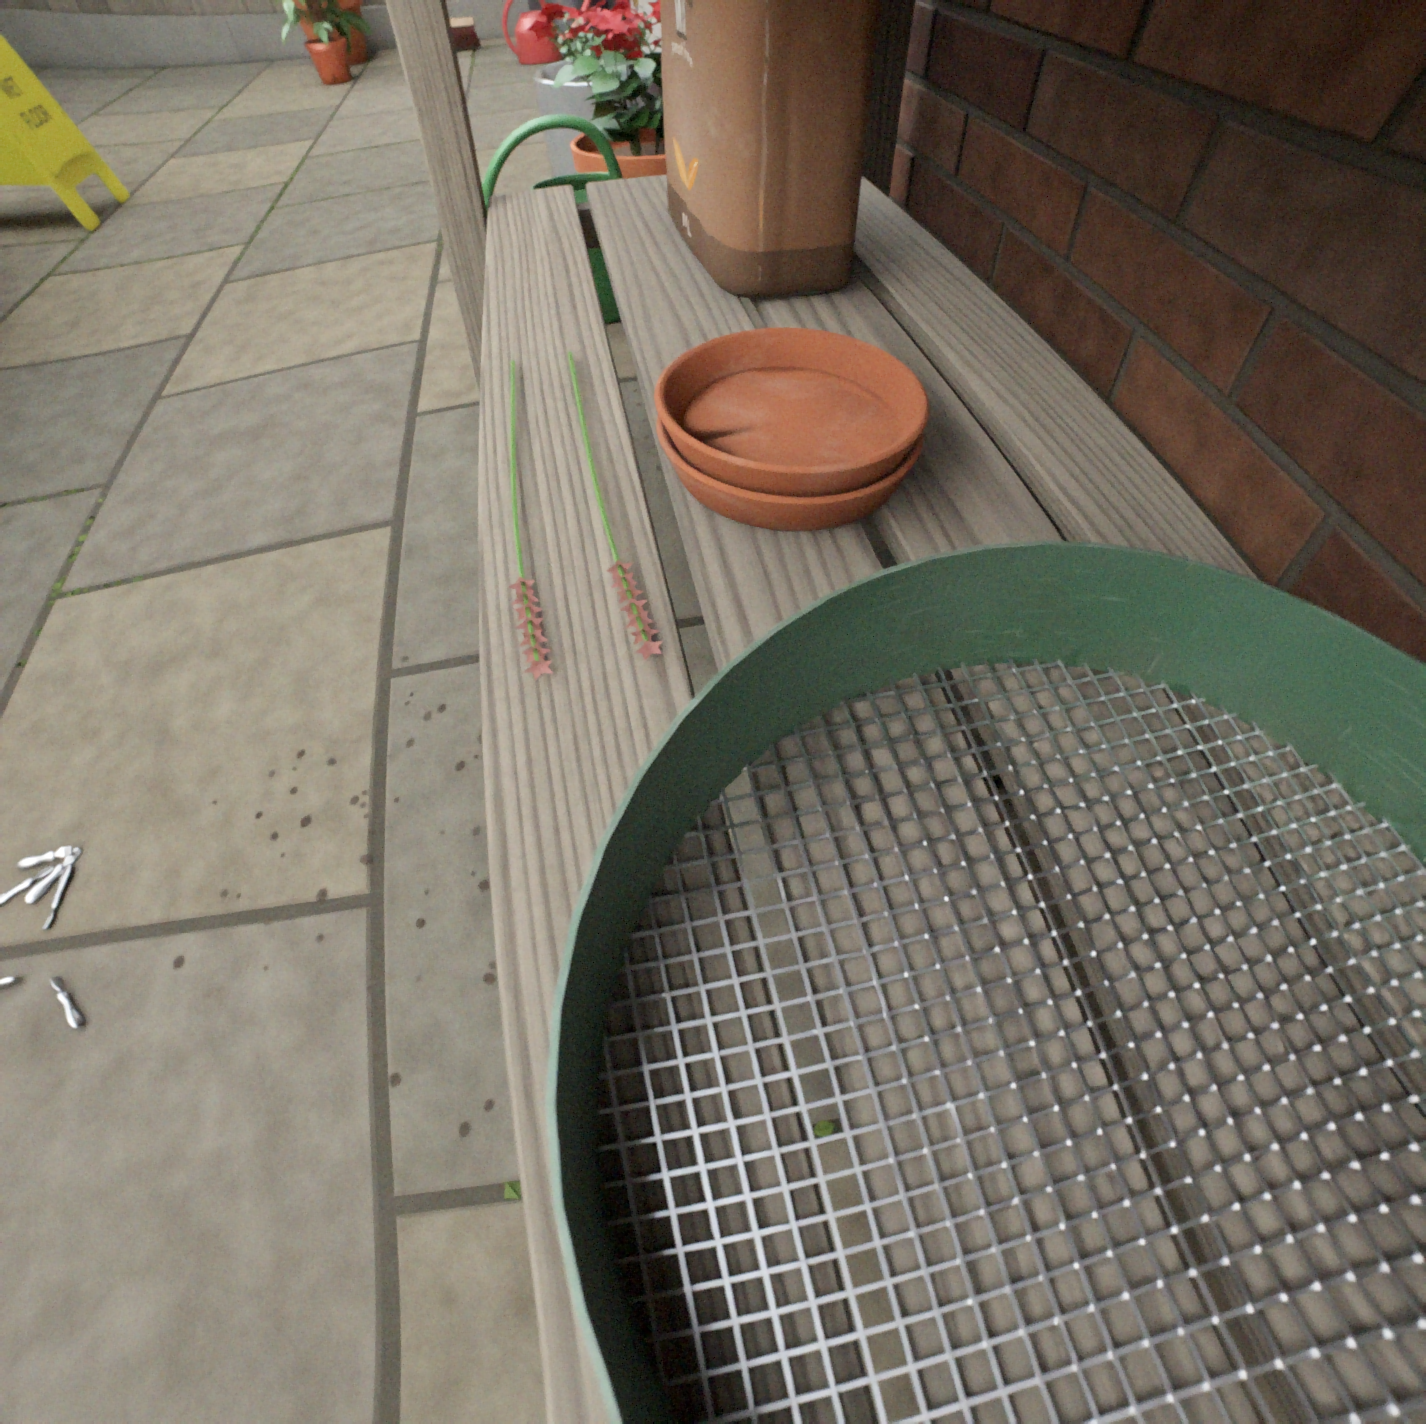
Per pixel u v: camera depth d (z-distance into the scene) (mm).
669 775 250
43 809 615
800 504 374
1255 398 430
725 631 361
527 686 342
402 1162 457
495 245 658
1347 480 379
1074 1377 187
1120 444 457
